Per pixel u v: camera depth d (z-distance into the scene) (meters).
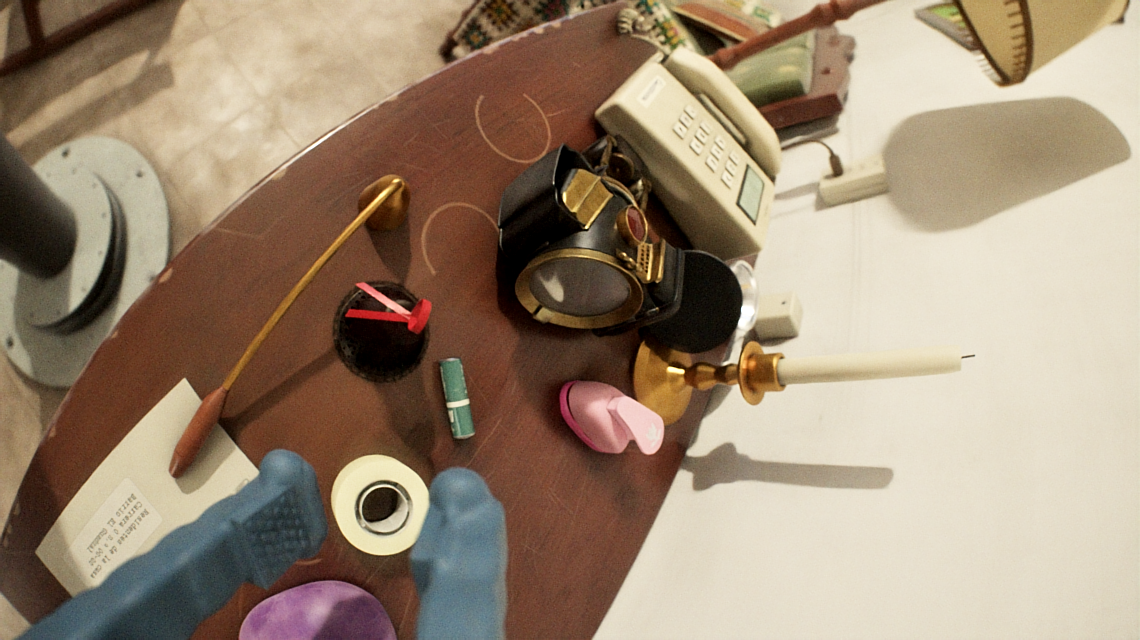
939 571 0.175
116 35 0.378
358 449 0.203
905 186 0.473
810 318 0.442
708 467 0.389
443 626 0.061
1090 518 0.102
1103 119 0.205
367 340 0.197
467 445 0.249
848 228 0.504
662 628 0.282
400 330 0.183
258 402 0.169
